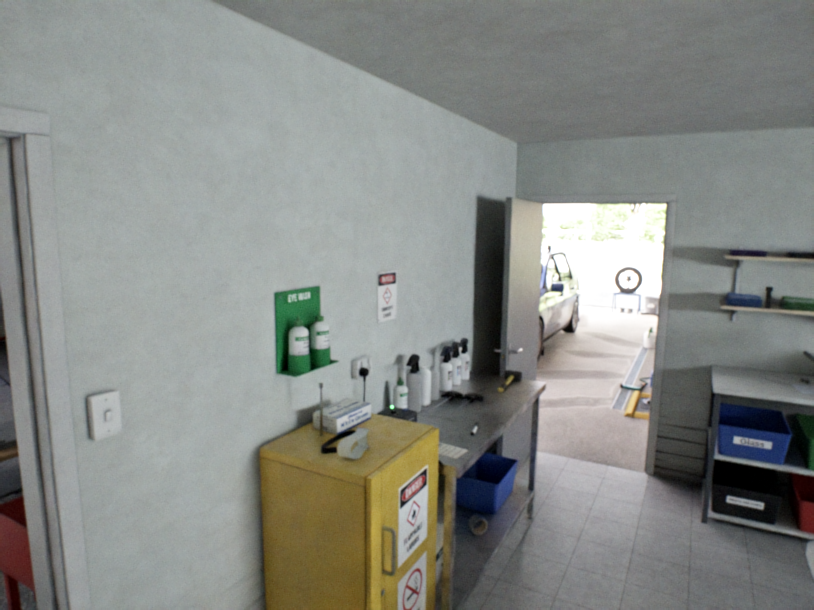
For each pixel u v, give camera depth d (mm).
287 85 1890
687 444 3884
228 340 1745
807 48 1884
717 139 3564
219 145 1648
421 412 2736
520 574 2852
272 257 1895
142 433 1489
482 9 1623
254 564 1933
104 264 1354
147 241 1457
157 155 1462
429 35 1856
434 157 2955
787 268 3462
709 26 1712
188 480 1643
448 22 1733
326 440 1949
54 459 1269
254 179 1789
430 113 2871
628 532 3253
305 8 1629
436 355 3183
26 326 1242
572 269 9336
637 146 3806
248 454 1865
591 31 1788
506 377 3326
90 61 1278
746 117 3085
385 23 1748
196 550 1689
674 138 3687
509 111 3071
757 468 3600
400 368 2800
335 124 2152
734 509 3281
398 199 2644
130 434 1456
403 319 2787
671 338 3852
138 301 1448
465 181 3361
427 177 2899
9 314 1274
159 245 1491
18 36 1135
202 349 1654
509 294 3463
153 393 1511
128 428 1449
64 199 1253
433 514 2111
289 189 1944
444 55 2074
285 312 1967
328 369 2243
